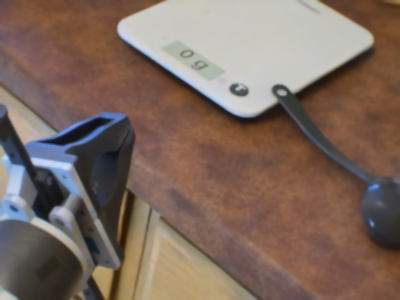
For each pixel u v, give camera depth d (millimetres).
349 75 925
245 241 727
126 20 895
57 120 838
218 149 803
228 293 783
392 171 822
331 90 899
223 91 836
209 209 746
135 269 902
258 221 745
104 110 815
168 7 925
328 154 800
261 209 756
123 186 571
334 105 882
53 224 509
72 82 837
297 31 934
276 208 760
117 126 559
